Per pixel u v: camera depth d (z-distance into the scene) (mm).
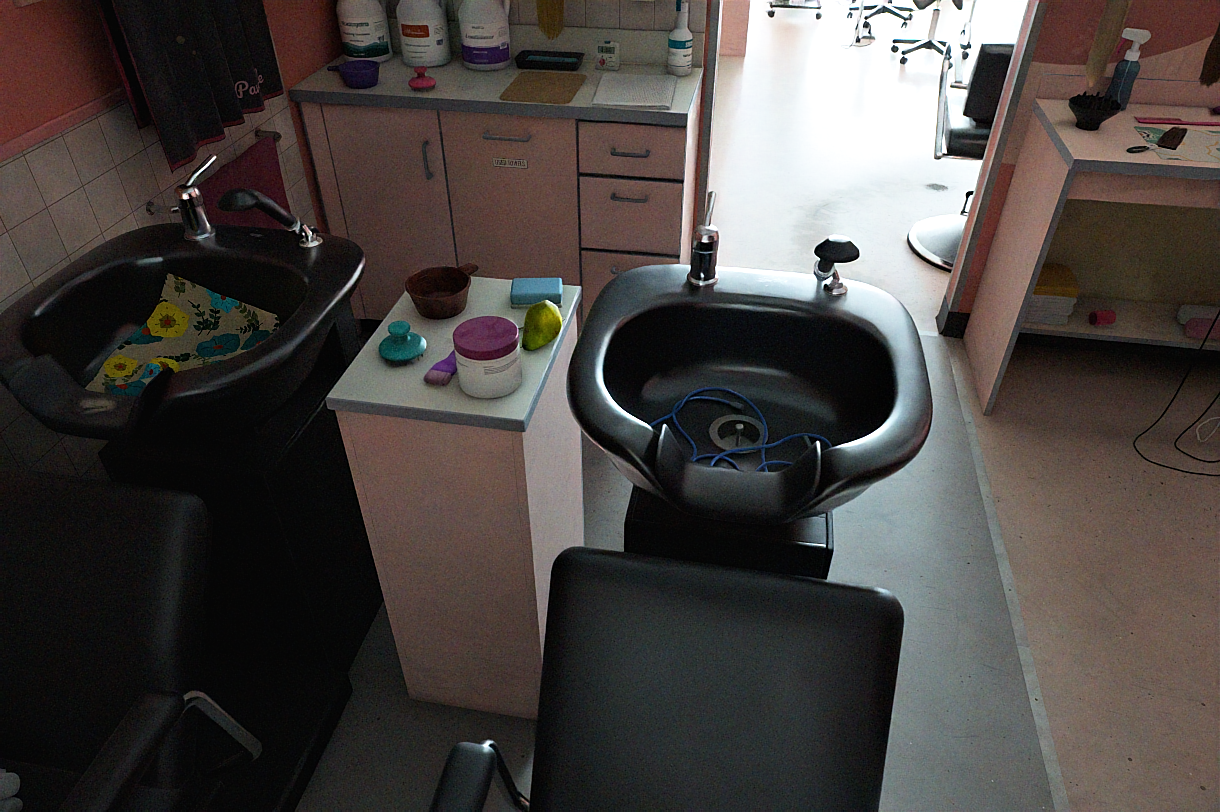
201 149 2131
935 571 2187
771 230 3747
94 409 1317
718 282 1514
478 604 1636
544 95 2417
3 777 1208
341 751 1797
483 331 1341
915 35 6308
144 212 1957
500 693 1815
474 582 1596
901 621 1072
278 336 1377
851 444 1161
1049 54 2458
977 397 2777
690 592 1096
